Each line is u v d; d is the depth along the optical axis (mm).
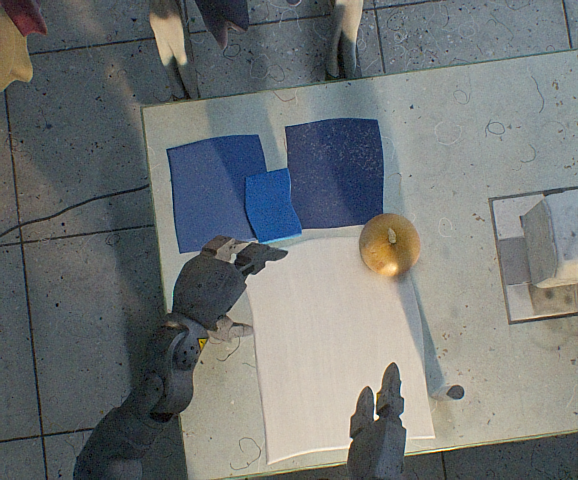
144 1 2637
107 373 2530
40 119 2603
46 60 2620
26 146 2595
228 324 1539
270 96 1828
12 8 1567
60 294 2552
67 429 2515
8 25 1738
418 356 1774
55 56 2621
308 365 1773
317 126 1821
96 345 2538
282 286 1789
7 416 2519
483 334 1779
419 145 1817
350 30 1803
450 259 1794
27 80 1905
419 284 1789
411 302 1785
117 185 2583
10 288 2554
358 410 1546
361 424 1523
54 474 2502
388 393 1496
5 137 2598
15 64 1832
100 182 2584
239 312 1784
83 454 1511
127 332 2541
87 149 2594
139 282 2555
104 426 1497
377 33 2625
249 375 1772
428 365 1773
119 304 2549
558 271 1564
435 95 1827
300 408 1765
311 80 2612
